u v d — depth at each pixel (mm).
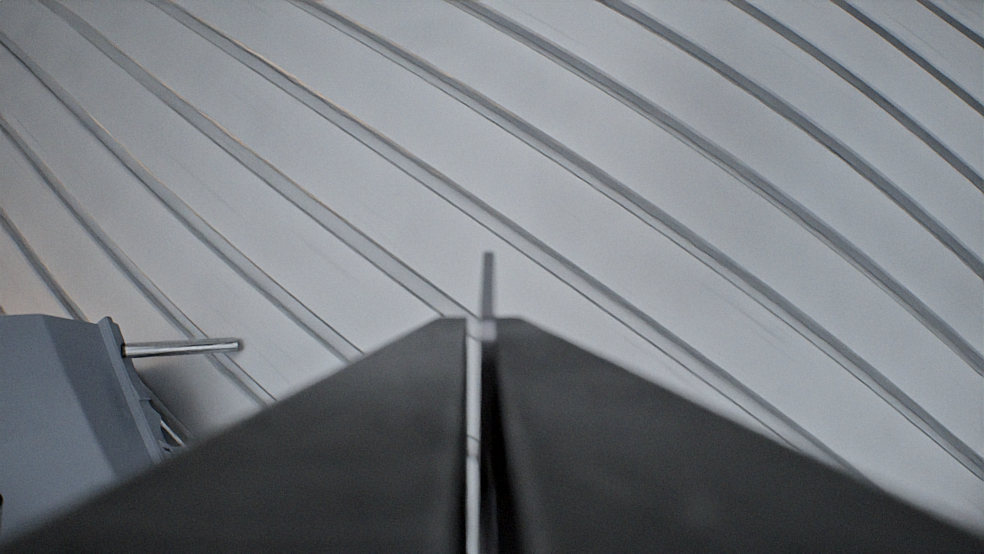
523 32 331
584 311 297
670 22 319
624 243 301
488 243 307
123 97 346
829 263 290
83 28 377
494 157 314
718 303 292
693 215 300
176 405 308
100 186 336
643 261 299
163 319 317
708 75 312
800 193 297
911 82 301
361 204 317
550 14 326
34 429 203
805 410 279
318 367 304
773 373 284
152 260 324
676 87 312
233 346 303
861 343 281
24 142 366
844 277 288
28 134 352
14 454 193
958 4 307
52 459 204
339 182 320
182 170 331
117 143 354
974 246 282
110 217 332
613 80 317
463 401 61
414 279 320
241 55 354
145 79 360
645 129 310
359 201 317
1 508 160
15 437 196
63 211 337
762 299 302
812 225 304
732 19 316
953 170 290
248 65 340
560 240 304
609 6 337
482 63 324
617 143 310
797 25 313
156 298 332
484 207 315
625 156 308
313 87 331
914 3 309
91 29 376
